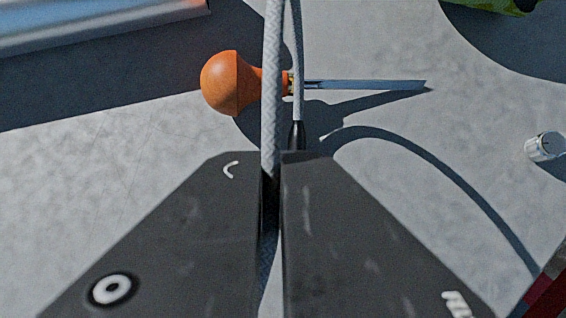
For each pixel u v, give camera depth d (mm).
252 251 73
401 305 62
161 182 214
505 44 230
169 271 68
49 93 225
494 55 229
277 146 101
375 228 80
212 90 193
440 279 68
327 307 61
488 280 202
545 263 204
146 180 214
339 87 214
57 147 218
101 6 200
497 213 210
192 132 220
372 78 226
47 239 208
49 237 208
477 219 209
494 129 219
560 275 284
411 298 64
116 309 60
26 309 200
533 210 210
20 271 204
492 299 200
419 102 223
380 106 223
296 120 205
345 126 220
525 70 227
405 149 217
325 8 236
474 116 221
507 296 201
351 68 228
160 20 215
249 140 219
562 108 222
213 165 102
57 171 216
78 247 207
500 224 208
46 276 204
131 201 212
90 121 222
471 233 207
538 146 205
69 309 60
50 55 230
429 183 213
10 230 209
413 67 228
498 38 231
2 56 215
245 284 65
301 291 64
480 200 211
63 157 217
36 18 198
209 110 223
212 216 82
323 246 74
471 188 212
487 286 202
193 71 228
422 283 67
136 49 231
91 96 225
